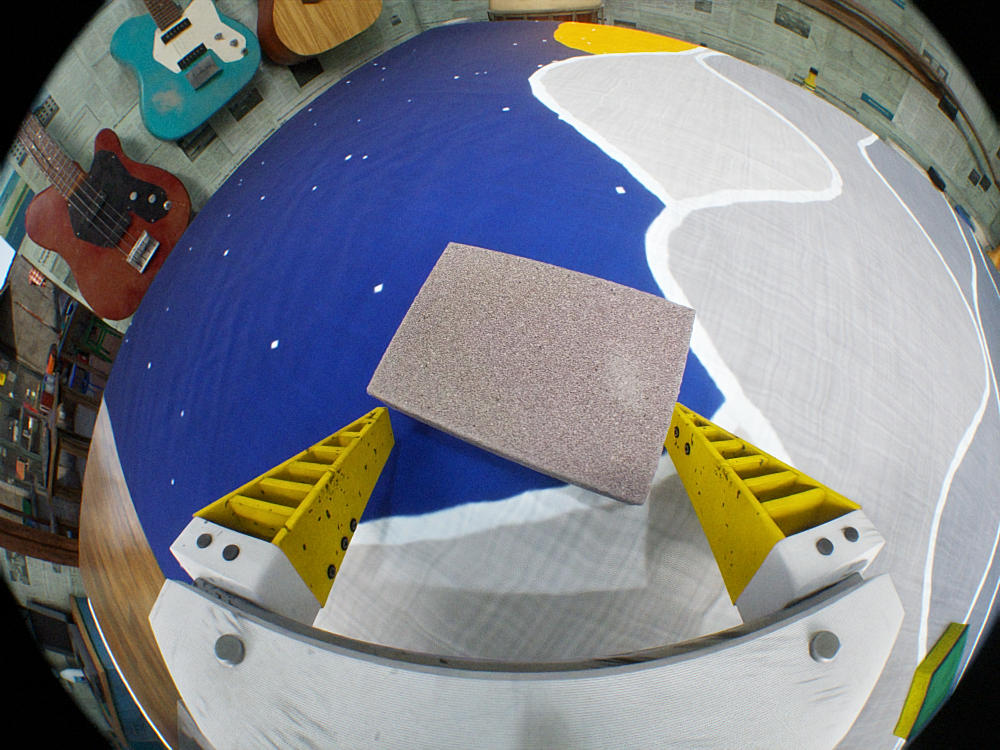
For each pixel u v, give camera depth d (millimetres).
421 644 105
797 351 123
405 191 193
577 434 102
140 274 437
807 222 146
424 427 137
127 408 185
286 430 146
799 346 123
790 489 66
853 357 115
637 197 165
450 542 119
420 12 764
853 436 103
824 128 186
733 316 134
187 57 249
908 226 134
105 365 1816
